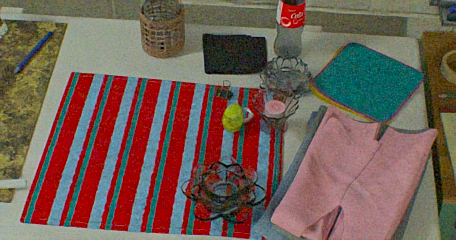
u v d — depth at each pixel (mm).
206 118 1723
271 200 1576
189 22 2129
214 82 1801
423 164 1592
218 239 1526
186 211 1562
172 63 1840
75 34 1900
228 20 2115
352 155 1642
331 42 1893
